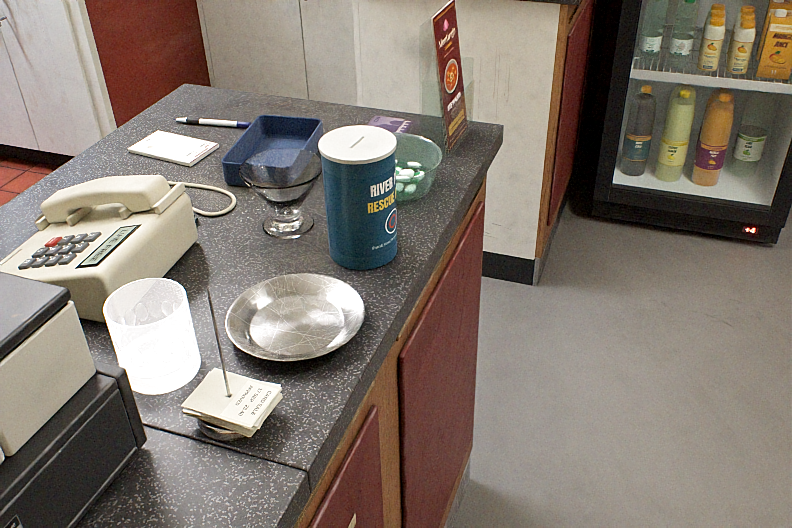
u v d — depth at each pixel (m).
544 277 2.486
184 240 0.986
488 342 2.234
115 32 2.667
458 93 1.227
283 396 0.786
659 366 2.137
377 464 0.989
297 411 0.769
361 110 1.358
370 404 0.944
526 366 2.149
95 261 0.863
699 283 2.442
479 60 2.097
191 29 3.077
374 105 2.287
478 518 1.746
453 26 1.179
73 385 0.650
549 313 2.336
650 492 1.794
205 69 3.218
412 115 1.336
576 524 1.727
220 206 1.099
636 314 2.323
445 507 1.521
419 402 1.149
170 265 0.963
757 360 2.148
